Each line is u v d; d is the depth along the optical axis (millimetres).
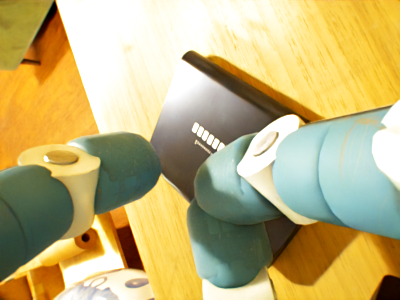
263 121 98
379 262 90
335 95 93
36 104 2137
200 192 71
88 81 182
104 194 67
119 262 1234
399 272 87
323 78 94
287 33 100
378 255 90
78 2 179
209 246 70
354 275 95
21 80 2260
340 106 92
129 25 152
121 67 159
